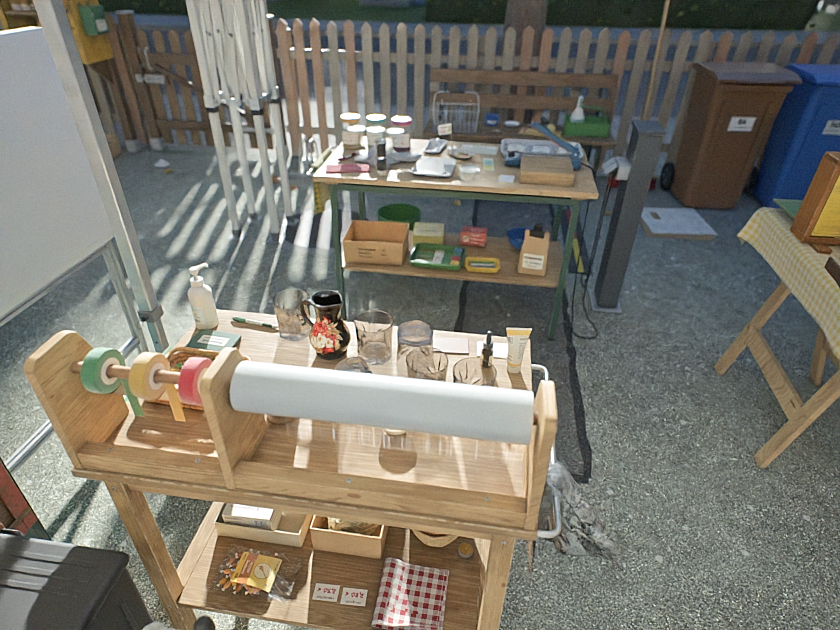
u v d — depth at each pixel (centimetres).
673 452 210.0
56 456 206.4
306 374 89.4
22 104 164.1
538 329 275.8
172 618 136.2
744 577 169.1
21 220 167.7
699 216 385.6
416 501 92.3
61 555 97.2
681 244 355.0
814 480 199.8
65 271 188.8
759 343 225.9
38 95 169.3
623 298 300.6
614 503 190.7
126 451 100.0
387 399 86.1
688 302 297.7
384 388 87.0
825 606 162.2
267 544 143.9
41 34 168.3
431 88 439.4
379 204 405.8
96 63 443.0
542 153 245.9
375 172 238.8
